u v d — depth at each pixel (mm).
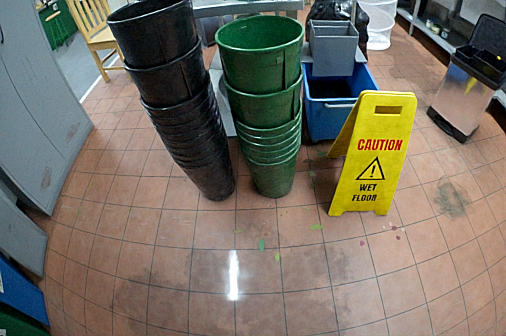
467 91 1124
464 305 522
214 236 909
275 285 746
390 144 785
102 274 668
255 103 623
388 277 731
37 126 863
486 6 1318
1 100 559
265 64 544
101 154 1240
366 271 767
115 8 2262
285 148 775
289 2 712
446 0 1803
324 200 1049
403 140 774
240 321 620
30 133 794
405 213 954
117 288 637
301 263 818
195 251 846
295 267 805
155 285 696
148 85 552
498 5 1186
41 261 536
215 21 2244
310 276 772
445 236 824
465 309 502
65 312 366
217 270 787
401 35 2548
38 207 743
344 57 1257
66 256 667
